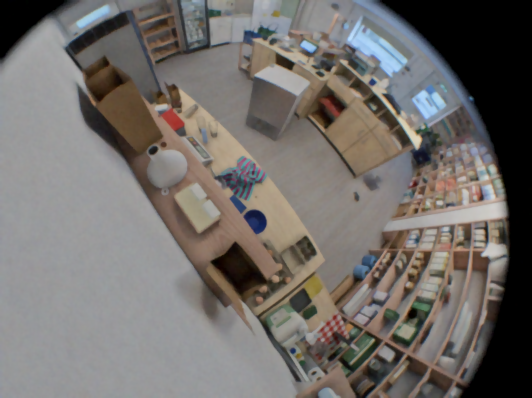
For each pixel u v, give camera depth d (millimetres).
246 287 381
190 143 897
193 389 108
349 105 1117
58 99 123
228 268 447
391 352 554
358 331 992
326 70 1048
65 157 128
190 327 198
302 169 1880
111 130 469
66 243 91
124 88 217
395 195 1870
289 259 943
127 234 206
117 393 53
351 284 1786
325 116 1787
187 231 451
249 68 1691
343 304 1447
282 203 957
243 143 1894
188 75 1958
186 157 459
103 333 79
